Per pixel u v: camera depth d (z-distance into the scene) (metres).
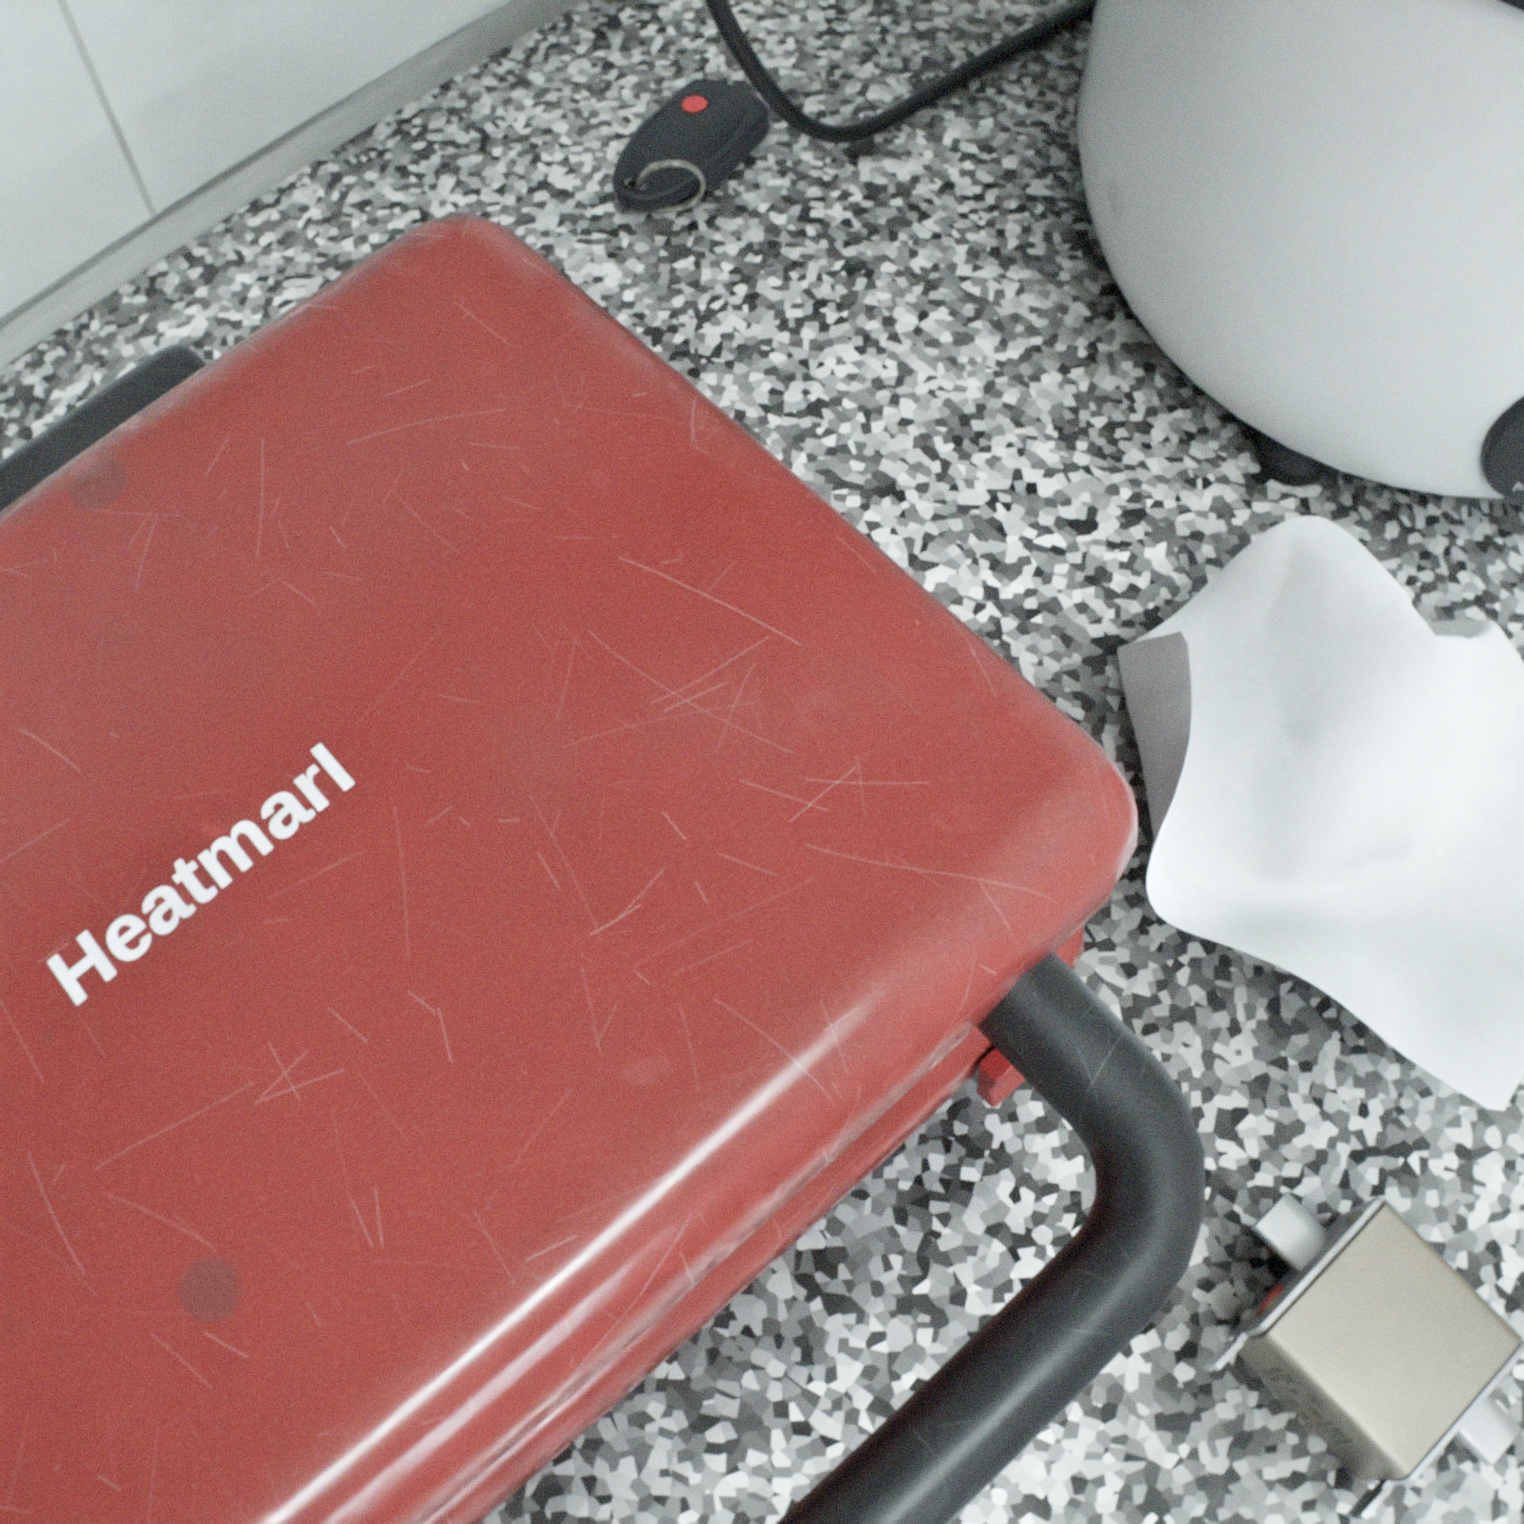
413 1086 0.270
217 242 0.517
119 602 0.314
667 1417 0.356
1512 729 0.416
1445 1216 0.373
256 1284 0.255
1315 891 0.409
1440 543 0.459
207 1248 0.258
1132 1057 0.294
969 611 0.449
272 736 0.300
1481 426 0.414
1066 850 0.292
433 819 0.292
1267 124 0.372
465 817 0.293
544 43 0.558
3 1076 0.271
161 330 0.500
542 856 0.289
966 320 0.497
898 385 0.485
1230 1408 0.354
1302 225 0.385
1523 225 0.348
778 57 0.553
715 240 0.512
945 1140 0.384
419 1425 0.248
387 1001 0.277
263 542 0.320
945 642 0.310
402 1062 0.272
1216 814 0.415
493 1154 0.265
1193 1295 0.366
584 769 0.297
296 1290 0.255
